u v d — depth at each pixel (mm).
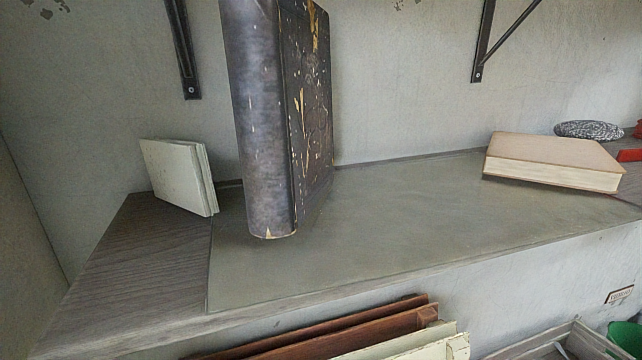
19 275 413
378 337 720
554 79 685
